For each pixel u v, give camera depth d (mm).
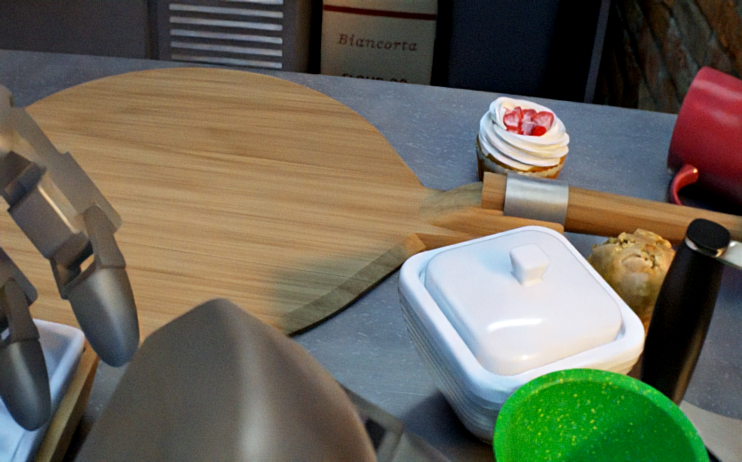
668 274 456
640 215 590
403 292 463
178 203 616
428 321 443
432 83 2773
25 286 391
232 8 1907
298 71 2029
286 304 542
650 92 1891
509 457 363
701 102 641
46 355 455
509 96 779
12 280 388
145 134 684
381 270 579
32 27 1938
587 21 1992
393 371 519
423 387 510
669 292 455
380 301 564
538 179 602
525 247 446
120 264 360
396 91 772
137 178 637
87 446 177
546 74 2015
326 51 2190
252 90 741
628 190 679
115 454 161
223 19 1922
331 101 733
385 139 700
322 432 146
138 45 1944
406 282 461
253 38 1936
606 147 725
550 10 1919
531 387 365
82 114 704
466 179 675
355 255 581
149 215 604
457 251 468
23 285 391
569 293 443
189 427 143
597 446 383
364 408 230
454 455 473
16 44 1962
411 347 535
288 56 1955
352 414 163
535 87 2018
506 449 354
